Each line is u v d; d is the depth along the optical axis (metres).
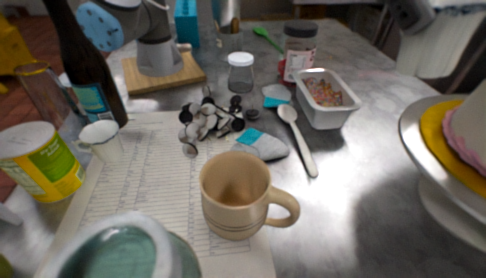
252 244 0.325
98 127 0.430
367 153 0.458
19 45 2.432
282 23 1.057
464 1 0.213
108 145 0.406
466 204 0.244
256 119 0.534
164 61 0.628
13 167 0.314
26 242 0.326
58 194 0.366
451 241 0.332
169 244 0.146
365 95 0.615
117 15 0.453
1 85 2.251
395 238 0.333
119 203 0.370
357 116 0.547
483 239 0.323
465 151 0.280
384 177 0.414
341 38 0.925
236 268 0.302
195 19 0.773
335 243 0.327
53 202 0.372
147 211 0.360
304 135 0.495
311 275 0.297
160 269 0.136
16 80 2.448
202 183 0.283
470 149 0.279
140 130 0.501
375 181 0.408
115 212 0.359
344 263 0.308
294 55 0.573
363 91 0.630
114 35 0.462
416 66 0.215
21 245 0.323
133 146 0.465
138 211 0.360
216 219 0.279
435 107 0.366
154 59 0.619
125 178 0.406
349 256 0.315
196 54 0.795
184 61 0.719
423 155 0.294
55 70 2.629
